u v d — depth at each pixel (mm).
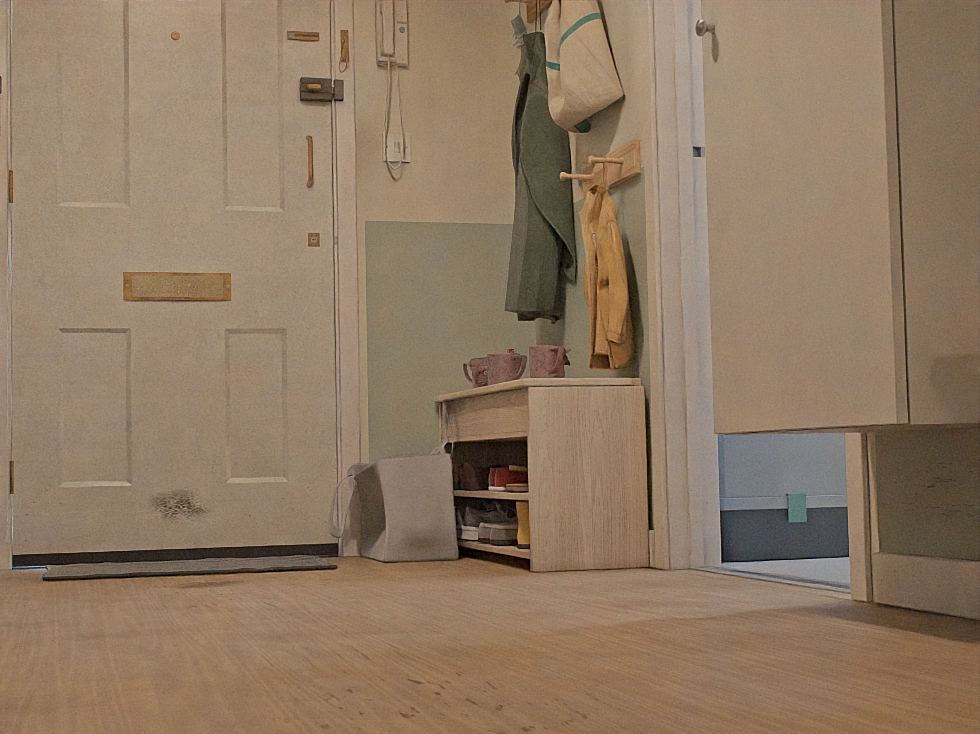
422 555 4077
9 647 2281
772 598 2802
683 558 3591
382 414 4443
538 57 4293
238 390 4338
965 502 2418
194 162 4340
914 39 2096
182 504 4268
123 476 4235
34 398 4177
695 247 3653
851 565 2739
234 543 4301
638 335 3776
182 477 4273
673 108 3661
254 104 4405
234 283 4349
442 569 3765
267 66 4423
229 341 4340
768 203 2418
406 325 4480
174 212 4315
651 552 3669
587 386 3654
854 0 2155
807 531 3848
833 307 2217
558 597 2919
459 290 4532
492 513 4225
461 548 4435
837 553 3873
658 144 3646
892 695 1645
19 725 1573
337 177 4439
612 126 3948
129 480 4235
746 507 3791
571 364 4268
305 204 4421
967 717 1498
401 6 4516
